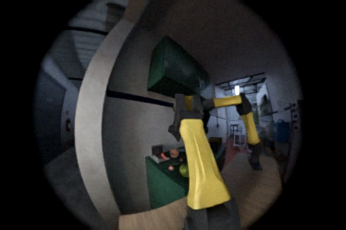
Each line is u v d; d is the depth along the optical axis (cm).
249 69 103.7
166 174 32.9
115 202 24.7
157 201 37.2
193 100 24.9
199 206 5.4
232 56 91.0
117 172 38.5
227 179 21.8
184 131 19.0
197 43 85.5
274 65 42.7
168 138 71.1
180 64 51.5
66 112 129.8
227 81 181.7
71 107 158.4
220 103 35.2
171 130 48.6
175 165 42.3
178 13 42.2
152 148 52.6
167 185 30.4
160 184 35.4
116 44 33.1
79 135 21.9
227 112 426.7
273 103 77.8
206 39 74.5
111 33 28.8
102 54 28.3
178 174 32.7
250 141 28.4
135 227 6.1
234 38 55.7
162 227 7.1
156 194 38.6
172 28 64.2
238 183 17.0
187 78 55.4
